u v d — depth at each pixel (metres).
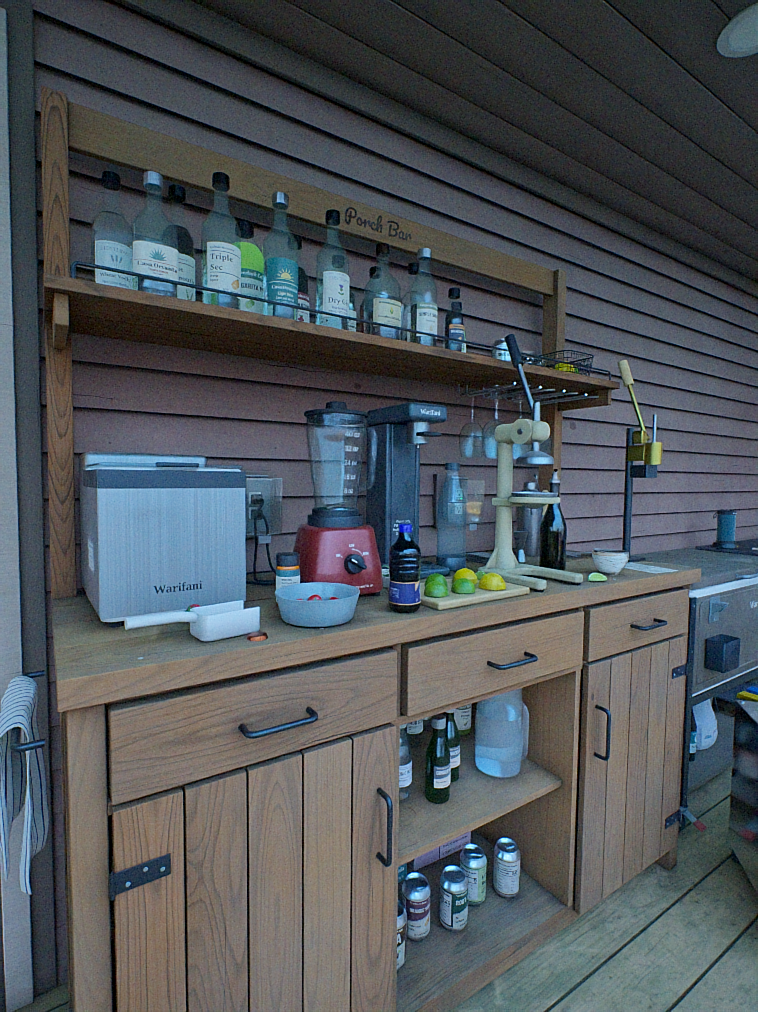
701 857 1.595
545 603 1.120
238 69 1.300
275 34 1.298
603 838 1.300
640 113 1.564
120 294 0.887
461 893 1.182
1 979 1.104
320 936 0.858
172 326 1.043
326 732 0.844
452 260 1.588
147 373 1.225
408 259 1.605
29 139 1.060
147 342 1.170
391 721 0.916
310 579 1.040
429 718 1.502
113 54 1.151
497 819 1.461
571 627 1.184
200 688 0.744
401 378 1.562
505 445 1.306
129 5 1.144
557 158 1.790
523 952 1.198
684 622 1.467
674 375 2.497
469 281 1.744
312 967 0.852
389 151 1.547
